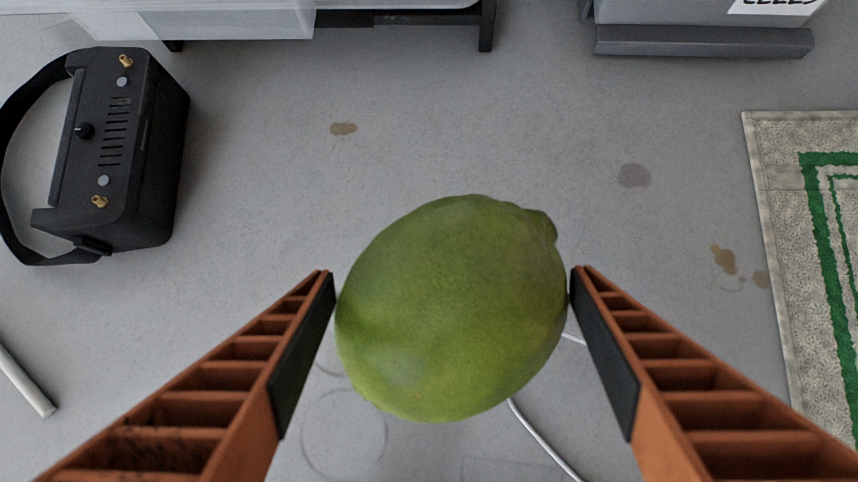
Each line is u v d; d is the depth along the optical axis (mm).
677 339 93
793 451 68
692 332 366
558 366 366
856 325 356
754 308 368
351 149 426
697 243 385
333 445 360
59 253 416
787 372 352
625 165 407
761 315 366
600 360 102
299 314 109
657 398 77
